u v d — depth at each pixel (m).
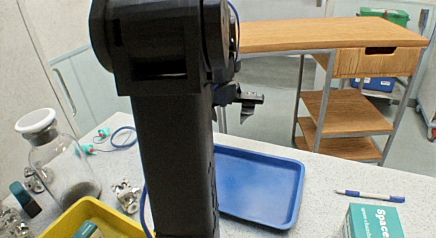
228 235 0.424
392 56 1.039
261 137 2.078
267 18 2.419
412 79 1.098
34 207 0.481
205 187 0.178
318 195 0.474
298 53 1.066
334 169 0.527
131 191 0.487
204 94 0.167
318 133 1.314
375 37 1.032
